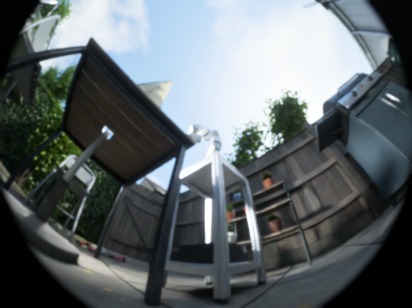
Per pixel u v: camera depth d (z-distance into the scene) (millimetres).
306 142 1507
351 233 440
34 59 132
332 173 998
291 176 1404
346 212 619
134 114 617
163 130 623
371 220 337
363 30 737
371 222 326
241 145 6573
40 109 943
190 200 2352
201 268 295
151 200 2256
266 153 1969
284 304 80
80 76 477
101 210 1279
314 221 809
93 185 1383
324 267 199
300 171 1349
